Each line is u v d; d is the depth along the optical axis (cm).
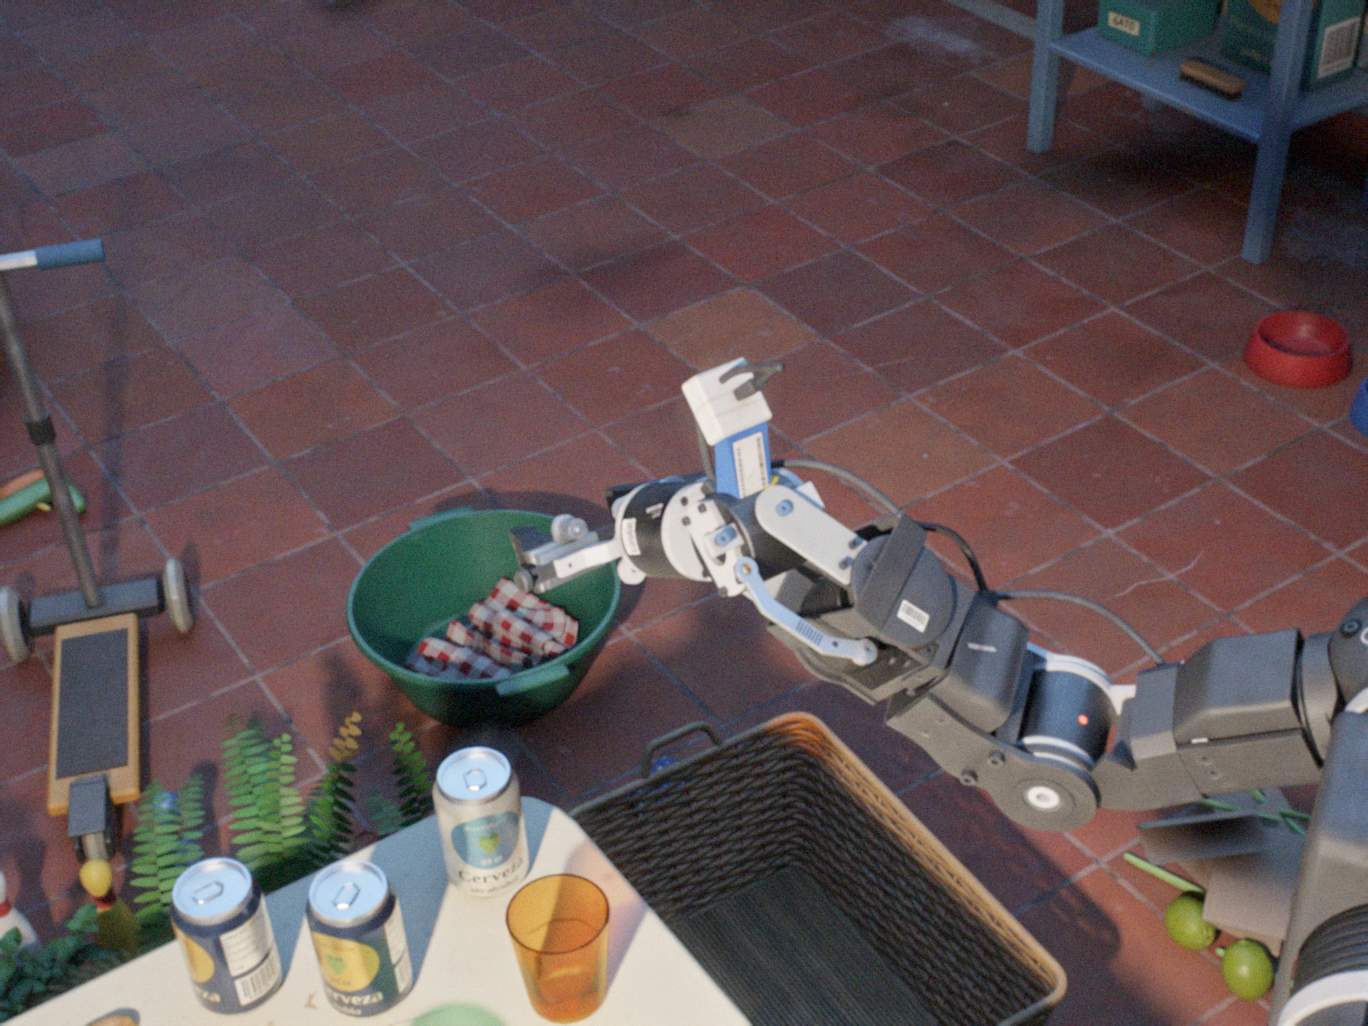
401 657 274.1
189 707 269.8
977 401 325.4
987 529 295.9
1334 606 277.3
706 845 230.2
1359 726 81.5
